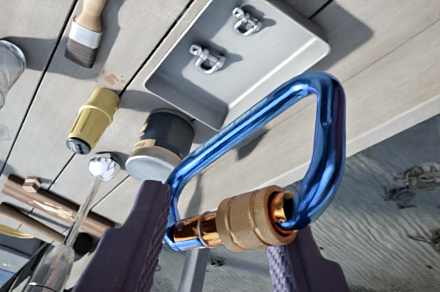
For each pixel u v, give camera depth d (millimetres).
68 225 993
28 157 758
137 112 567
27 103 618
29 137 697
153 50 499
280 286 105
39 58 529
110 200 813
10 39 514
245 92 476
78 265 1068
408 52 363
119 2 425
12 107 638
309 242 108
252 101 455
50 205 874
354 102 393
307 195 100
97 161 652
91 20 429
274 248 121
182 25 428
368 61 404
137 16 433
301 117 467
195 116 486
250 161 519
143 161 487
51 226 1031
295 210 102
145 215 112
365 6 360
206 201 571
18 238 1863
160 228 119
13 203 969
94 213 888
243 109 466
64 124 636
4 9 476
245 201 112
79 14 431
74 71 530
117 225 908
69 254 541
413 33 368
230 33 416
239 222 109
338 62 414
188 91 499
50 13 462
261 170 481
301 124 458
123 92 544
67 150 699
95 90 543
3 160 798
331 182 101
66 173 770
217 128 495
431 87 314
